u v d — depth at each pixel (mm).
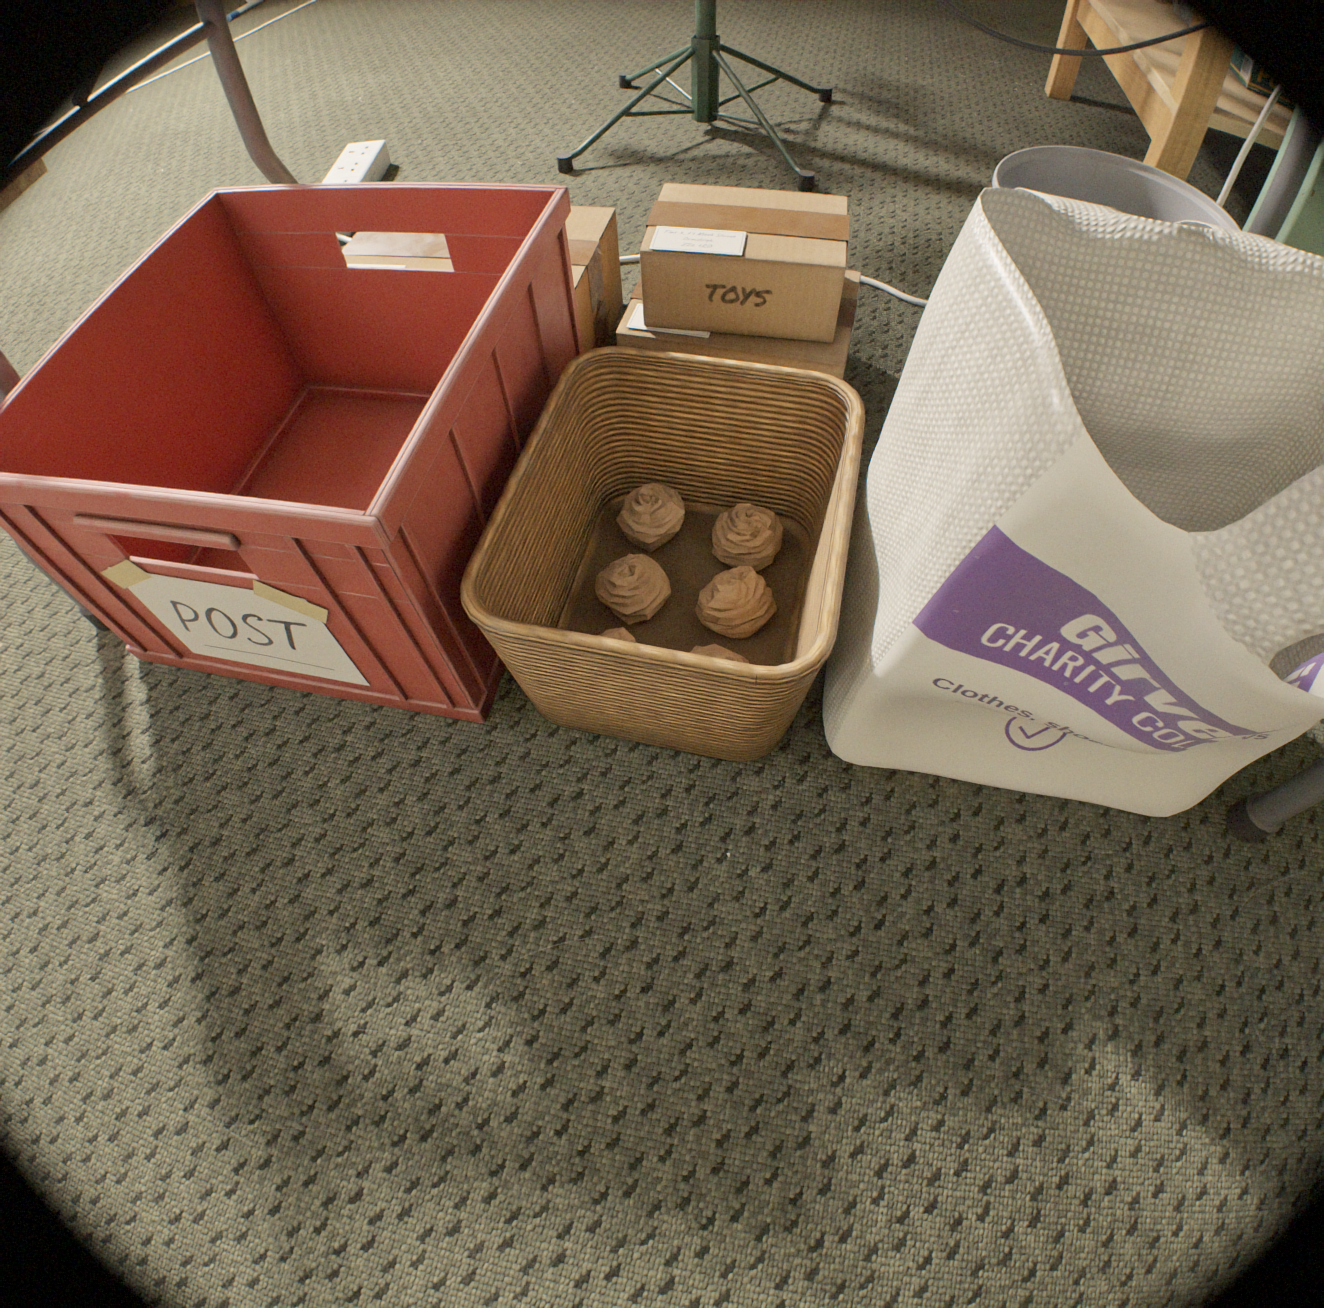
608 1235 398
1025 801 533
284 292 672
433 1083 442
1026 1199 400
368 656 505
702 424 605
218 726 576
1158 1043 442
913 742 518
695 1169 416
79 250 1029
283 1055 449
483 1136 426
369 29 1547
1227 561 240
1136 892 495
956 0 1609
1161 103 767
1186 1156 405
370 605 450
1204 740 340
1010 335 319
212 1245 386
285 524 381
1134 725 365
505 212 570
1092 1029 449
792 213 635
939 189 1019
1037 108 1209
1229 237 369
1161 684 313
